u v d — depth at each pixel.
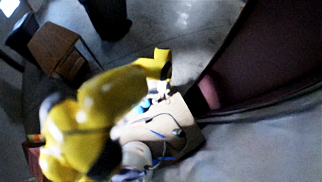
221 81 0.795
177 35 2.177
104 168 0.131
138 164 0.353
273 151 0.219
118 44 1.942
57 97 0.156
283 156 0.160
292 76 0.270
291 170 0.091
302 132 0.146
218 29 2.477
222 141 0.589
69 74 1.564
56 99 0.151
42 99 1.367
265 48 0.371
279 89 0.354
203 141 0.691
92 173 0.119
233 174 0.275
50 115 0.131
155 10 2.413
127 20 1.875
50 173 0.090
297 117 0.220
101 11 1.264
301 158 0.085
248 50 0.474
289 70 0.279
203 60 2.041
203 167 0.445
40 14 2.203
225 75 0.730
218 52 0.607
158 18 2.307
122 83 0.192
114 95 0.169
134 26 2.141
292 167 0.095
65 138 0.125
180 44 2.101
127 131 0.662
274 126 0.328
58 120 0.132
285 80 0.314
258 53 0.422
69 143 0.124
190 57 2.023
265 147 0.273
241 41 0.491
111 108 0.160
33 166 0.274
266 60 0.391
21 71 1.349
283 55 0.289
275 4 0.211
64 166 0.121
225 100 0.831
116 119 0.175
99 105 0.149
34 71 1.498
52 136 0.121
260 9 0.294
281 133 0.252
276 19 0.247
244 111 0.773
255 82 0.507
